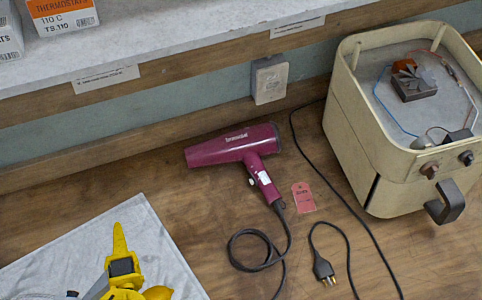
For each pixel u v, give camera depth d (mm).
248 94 1220
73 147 1124
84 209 1117
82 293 1007
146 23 717
